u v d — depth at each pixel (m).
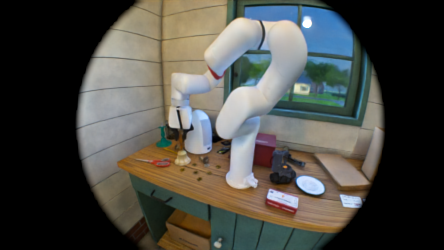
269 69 0.358
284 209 0.437
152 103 1.018
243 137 0.509
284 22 0.263
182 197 0.571
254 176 0.619
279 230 0.458
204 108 1.029
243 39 0.327
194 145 0.759
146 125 0.992
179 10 0.877
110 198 0.738
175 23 0.914
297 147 0.888
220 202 0.473
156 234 0.909
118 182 0.801
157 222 0.920
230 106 0.386
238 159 0.517
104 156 0.705
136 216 0.948
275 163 0.567
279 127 0.890
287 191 0.531
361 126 0.715
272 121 0.894
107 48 0.622
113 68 0.690
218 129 0.453
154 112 1.051
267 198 0.464
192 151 0.775
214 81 0.527
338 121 0.754
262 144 0.664
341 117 0.744
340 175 0.584
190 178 0.583
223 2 0.779
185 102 0.566
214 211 0.532
